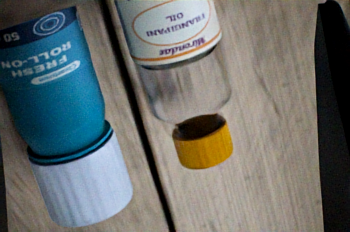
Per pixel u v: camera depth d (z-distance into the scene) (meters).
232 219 0.549
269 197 0.549
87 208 0.433
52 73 0.404
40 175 0.433
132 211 0.533
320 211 0.561
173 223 0.547
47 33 0.398
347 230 0.121
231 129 0.527
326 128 0.129
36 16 0.353
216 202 0.543
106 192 0.435
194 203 0.540
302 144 0.541
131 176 0.524
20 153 0.505
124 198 0.443
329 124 0.126
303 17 0.511
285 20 0.510
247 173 0.540
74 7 0.412
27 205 0.517
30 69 0.402
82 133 0.421
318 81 0.135
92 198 0.431
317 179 0.552
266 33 0.510
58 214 0.439
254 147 0.535
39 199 0.517
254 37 0.510
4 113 0.494
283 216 0.557
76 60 0.410
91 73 0.422
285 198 0.552
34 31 0.395
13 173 0.508
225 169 0.536
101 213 0.436
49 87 0.406
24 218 0.520
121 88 0.504
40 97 0.408
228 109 0.522
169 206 0.539
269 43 0.513
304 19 0.512
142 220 0.536
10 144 0.501
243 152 0.534
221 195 0.542
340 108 0.118
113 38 0.521
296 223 0.561
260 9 0.504
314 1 0.509
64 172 0.425
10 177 0.509
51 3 0.352
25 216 0.519
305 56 0.521
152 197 0.532
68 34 0.405
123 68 0.529
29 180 0.512
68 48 0.406
